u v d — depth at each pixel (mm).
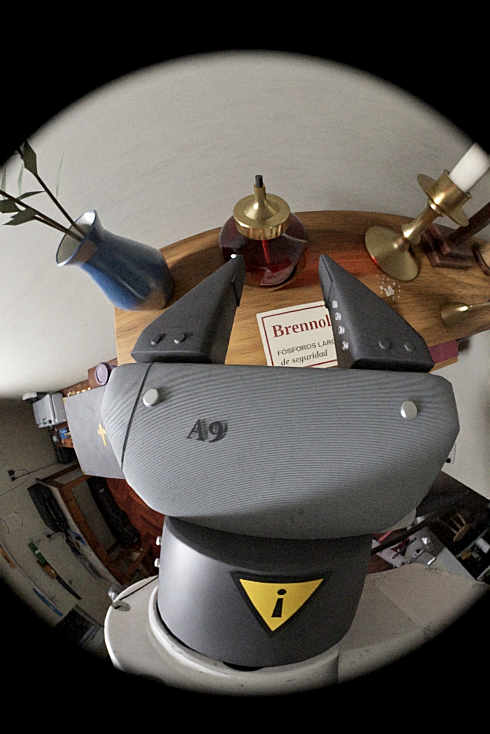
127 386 56
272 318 160
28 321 187
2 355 207
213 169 105
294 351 159
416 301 164
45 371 470
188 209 150
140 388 55
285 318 159
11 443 732
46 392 830
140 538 1509
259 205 91
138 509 1522
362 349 56
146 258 125
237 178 121
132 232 153
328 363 156
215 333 71
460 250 119
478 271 141
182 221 165
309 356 157
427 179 57
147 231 161
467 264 132
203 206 151
